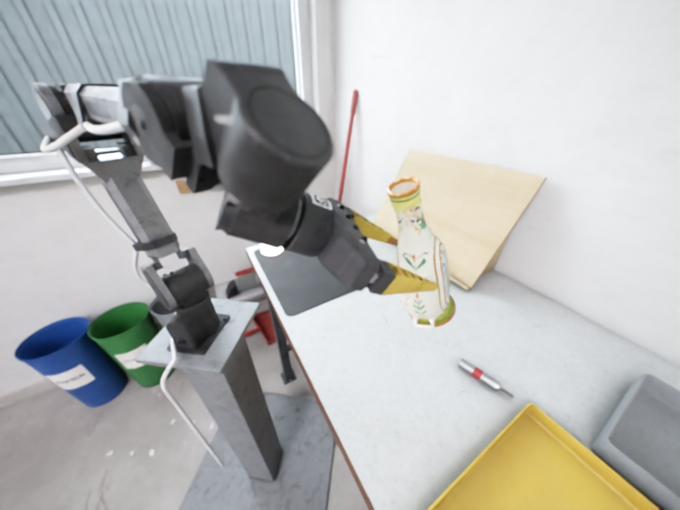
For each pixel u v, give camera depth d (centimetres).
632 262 50.5
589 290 57.8
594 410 40.8
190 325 43.9
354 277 19.9
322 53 113.5
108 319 111.1
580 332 54.4
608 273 54.1
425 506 31.1
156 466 96.0
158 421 109.4
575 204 55.7
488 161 69.4
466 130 72.4
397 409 40.9
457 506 30.9
